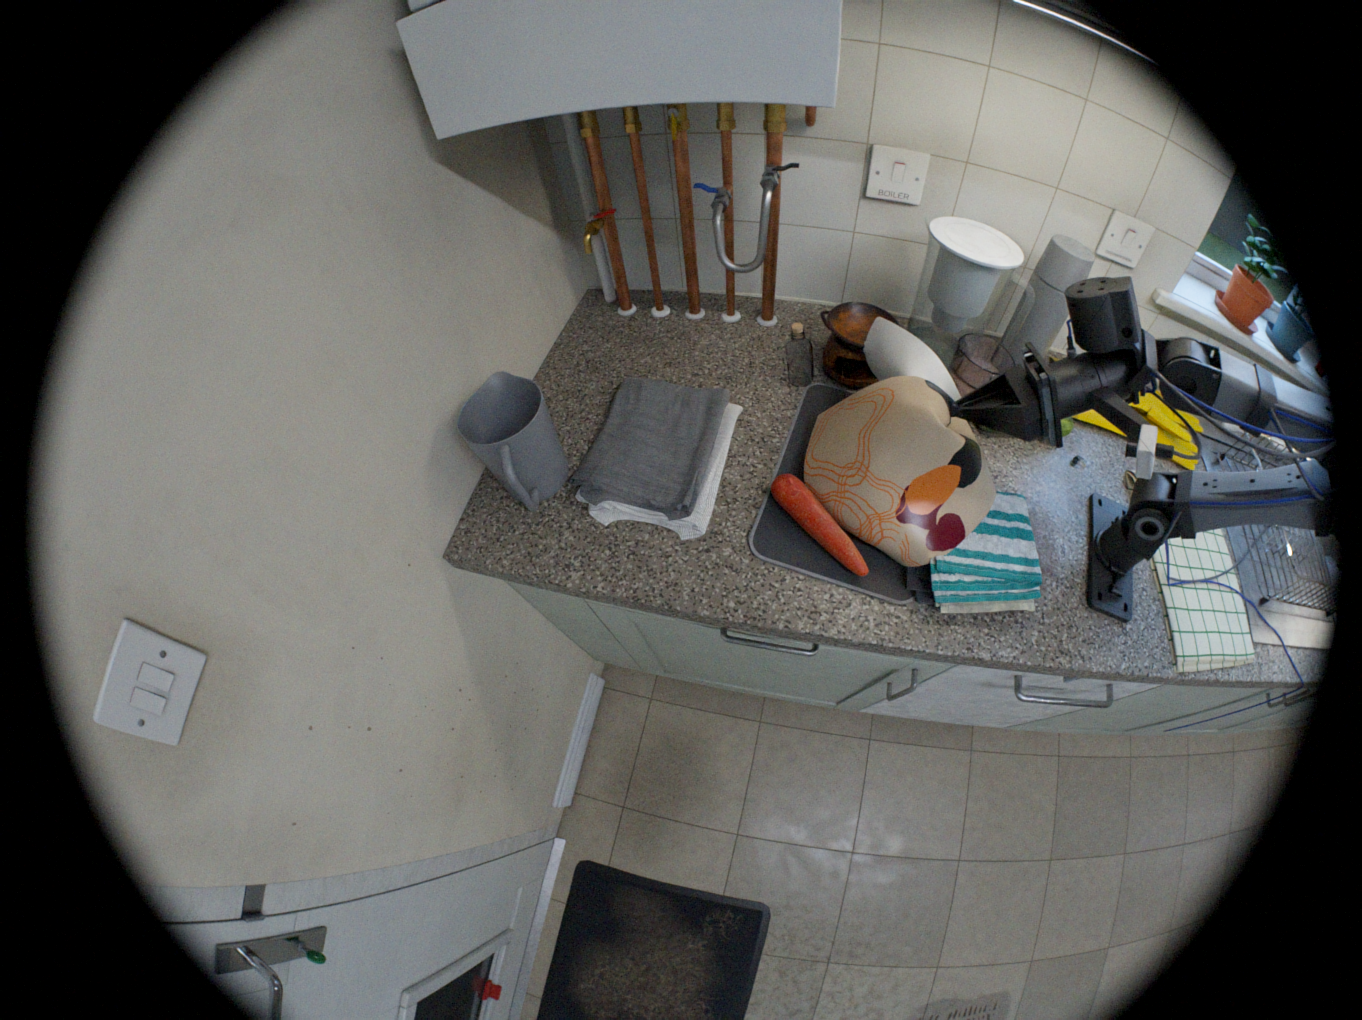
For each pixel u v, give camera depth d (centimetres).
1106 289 30.6
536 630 90.8
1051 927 83.2
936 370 48.6
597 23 24.9
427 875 57.5
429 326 48.4
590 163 56.0
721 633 62.0
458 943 66.5
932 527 48.1
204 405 24.5
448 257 48.1
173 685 22.5
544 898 105.1
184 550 24.4
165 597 22.7
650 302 81.7
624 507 58.9
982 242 47.1
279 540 33.8
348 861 41.5
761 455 62.1
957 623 48.4
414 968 52.3
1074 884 88.2
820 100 28.1
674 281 81.5
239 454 28.6
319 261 31.6
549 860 110.4
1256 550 45.6
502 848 83.1
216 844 24.3
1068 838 96.1
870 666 74.5
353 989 37.7
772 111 44.9
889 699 76.7
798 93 28.0
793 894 102.2
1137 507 40.3
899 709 102.6
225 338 24.9
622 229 73.5
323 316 33.9
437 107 32.1
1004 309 67.0
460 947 67.1
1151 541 39.7
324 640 40.1
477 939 73.8
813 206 62.5
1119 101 30.3
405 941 50.1
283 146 23.2
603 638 97.9
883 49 38.8
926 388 46.5
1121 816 94.7
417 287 44.8
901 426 45.3
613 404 66.3
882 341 54.6
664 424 63.3
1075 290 33.8
